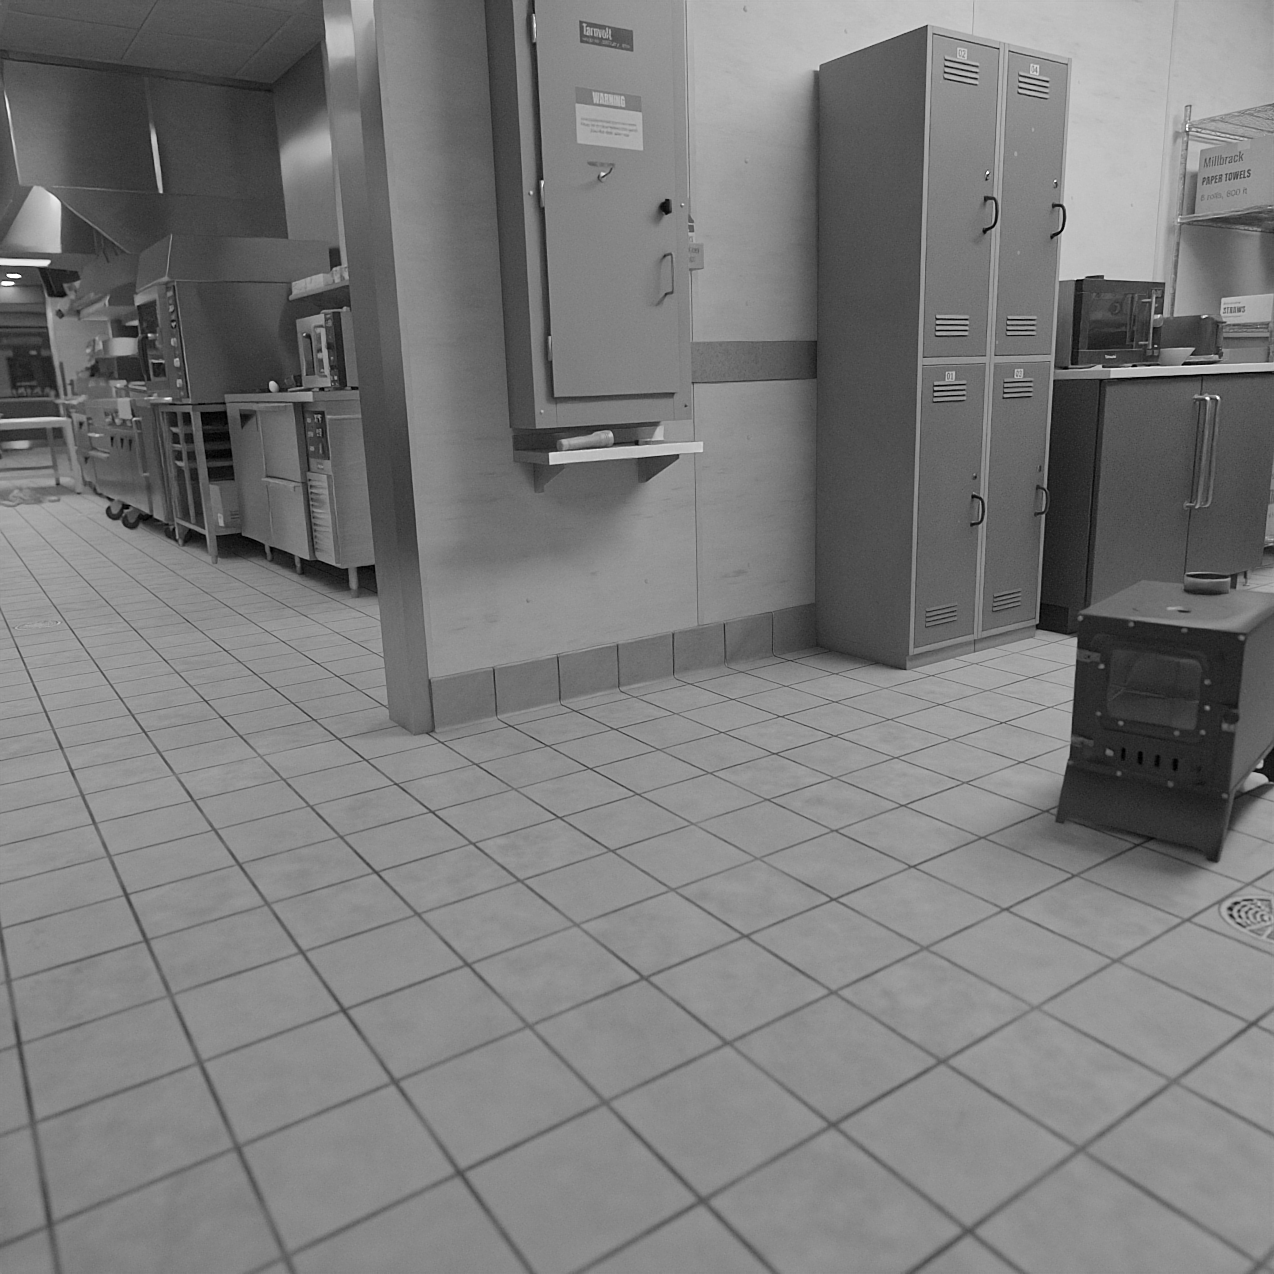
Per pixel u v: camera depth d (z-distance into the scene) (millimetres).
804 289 3301
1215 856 1942
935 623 3276
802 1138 1278
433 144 2552
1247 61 4480
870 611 3341
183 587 5068
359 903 1898
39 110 5665
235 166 6263
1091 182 4022
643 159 2709
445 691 2817
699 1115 1323
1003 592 3448
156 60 5811
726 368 3173
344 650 3741
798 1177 1216
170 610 4536
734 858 2026
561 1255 1118
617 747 2660
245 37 5483
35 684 3429
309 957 1723
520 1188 1213
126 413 6713
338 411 4428
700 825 2181
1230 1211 1147
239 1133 1318
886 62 2952
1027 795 2278
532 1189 1211
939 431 3133
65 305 9473
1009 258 3176
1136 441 3506
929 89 2866
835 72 3110
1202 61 4295
